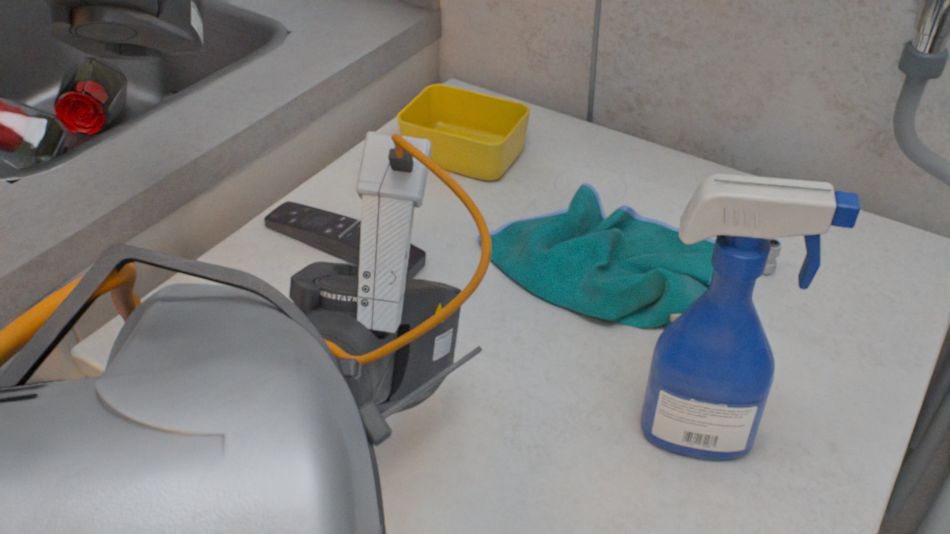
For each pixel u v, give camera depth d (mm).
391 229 500
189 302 160
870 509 621
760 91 934
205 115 897
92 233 765
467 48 1114
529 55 1069
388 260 507
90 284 155
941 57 753
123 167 825
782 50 897
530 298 784
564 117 1020
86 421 114
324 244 820
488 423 675
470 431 669
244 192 918
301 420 114
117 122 1191
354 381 456
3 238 742
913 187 900
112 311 822
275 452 111
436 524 607
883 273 816
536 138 985
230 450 110
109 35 595
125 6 577
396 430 669
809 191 522
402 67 1082
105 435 112
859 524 611
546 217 867
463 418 679
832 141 920
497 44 1085
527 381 708
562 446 659
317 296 533
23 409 117
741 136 974
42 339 151
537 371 717
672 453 656
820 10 856
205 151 847
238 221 926
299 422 114
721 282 565
